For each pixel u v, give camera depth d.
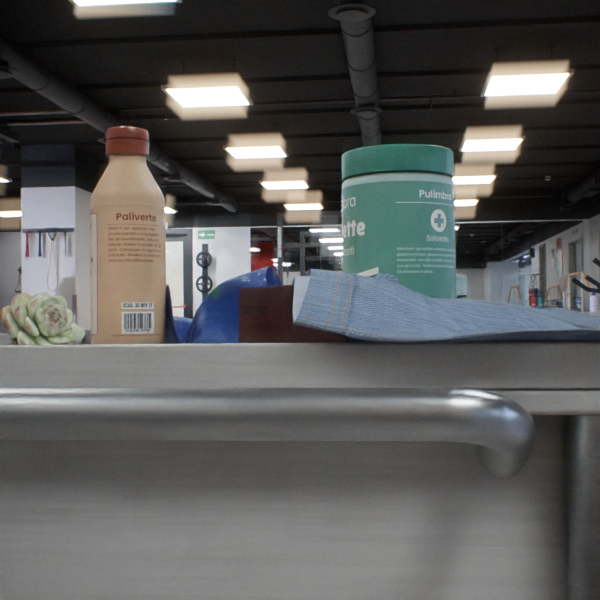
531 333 0.386
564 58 6.693
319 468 0.430
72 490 0.443
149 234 0.774
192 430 0.348
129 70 6.883
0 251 14.909
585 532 0.398
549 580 0.417
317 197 14.346
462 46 6.361
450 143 10.007
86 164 10.130
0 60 5.655
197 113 8.361
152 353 0.416
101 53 6.430
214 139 9.512
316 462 0.430
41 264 9.783
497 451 0.359
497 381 0.398
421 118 8.703
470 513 0.422
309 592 0.430
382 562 0.426
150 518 0.439
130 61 6.640
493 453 0.370
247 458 0.434
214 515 0.435
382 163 0.718
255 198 14.456
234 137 9.489
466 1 5.441
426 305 0.466
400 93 7.702
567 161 11.301
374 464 0.427
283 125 8.952
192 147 10.069
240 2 5.413
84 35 6.014
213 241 14.518
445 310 0.473
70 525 0.443
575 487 0.402
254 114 8.302
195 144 9.894
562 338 0.394
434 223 0.720
